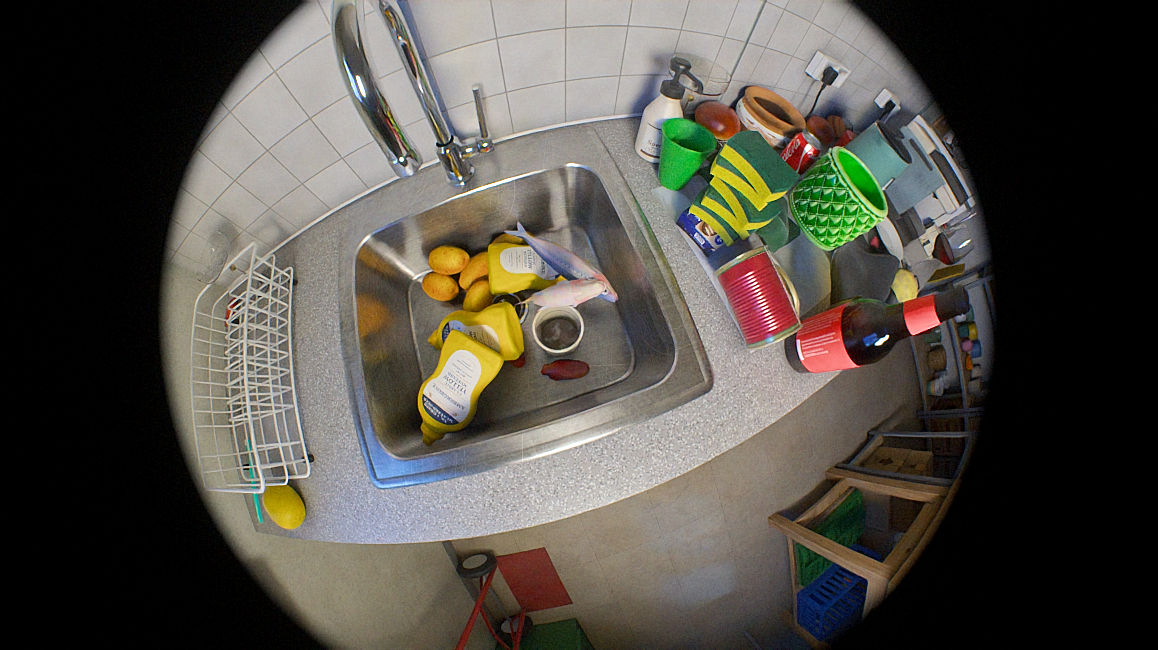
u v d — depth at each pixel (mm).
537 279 487
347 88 94
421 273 551
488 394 497
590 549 1024
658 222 405
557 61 318
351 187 381
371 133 128
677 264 388
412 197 406
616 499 306
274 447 265
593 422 329
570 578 975
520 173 420
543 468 315
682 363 350
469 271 501
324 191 350
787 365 355
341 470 292
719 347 359
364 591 409
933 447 954
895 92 340
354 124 276
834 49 269
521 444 319
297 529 246
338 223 397
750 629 814
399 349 454
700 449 324
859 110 465
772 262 303
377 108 114
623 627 878
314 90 187
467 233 500
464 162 383
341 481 287
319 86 187
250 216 274
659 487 1112
